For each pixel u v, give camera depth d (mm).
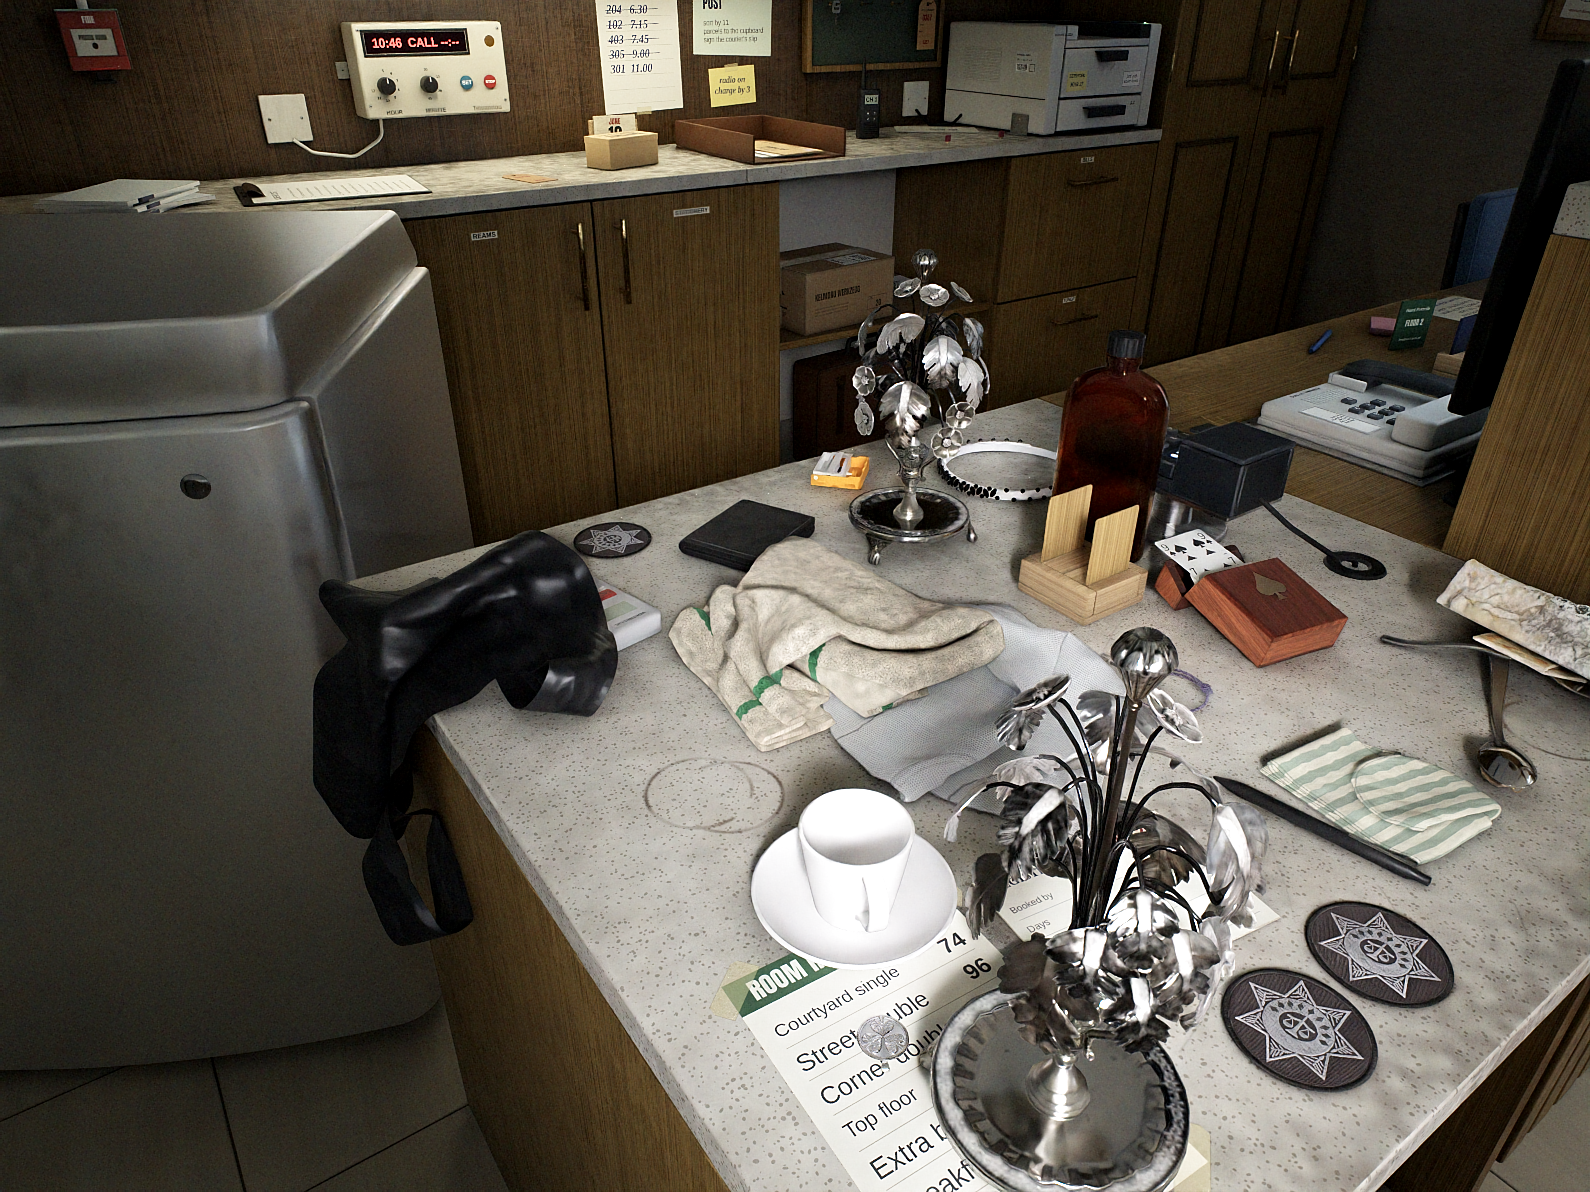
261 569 1060
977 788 446
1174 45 2835
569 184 2061
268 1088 1370
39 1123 1326
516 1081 970
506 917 787
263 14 2018
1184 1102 489
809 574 923
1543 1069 1094
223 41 2000
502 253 2037
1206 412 1378
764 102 2686
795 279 2528
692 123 2450
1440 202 3229
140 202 1745
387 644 827
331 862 1252
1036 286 2910
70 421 981
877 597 883
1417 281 3347
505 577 854
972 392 936
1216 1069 541
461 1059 1276
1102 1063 511
